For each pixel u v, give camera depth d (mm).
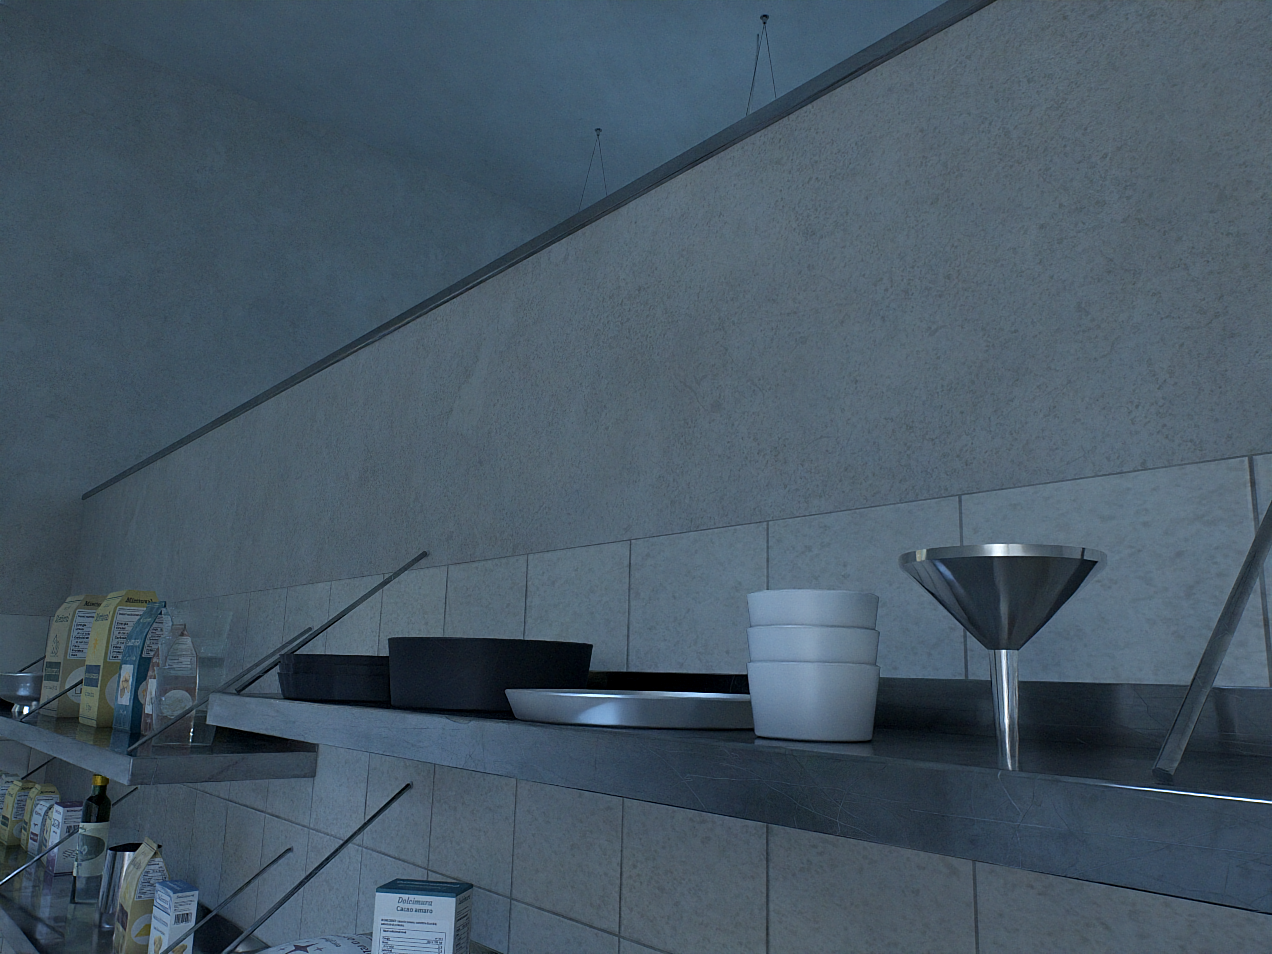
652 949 948
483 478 1327
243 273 3882
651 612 1020
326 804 1557
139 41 3649
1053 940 658
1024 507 718
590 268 1200
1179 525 634
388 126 4162
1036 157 752
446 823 1271
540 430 1235
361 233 4232
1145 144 688
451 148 4321
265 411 2065
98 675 2105
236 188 3909
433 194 4489
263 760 1553
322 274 4093
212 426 2321
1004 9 794
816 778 504
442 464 1423
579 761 657
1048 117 749
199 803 2024
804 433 893
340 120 4128
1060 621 685
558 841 1085
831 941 792
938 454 780
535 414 1249
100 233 3569
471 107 4004
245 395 3823
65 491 3388
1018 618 529
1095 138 717
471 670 888
